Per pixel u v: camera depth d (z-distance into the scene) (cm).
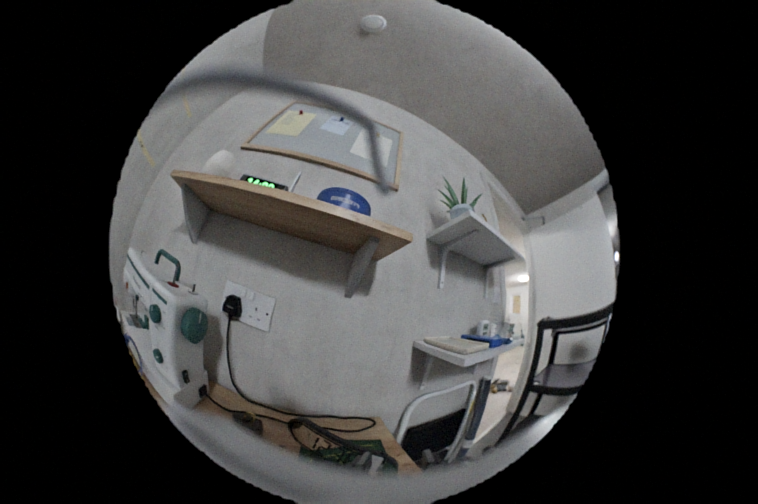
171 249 21.5
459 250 50.0
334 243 34.5
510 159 76.9
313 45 33.1
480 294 52.0
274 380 24.9
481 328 39.0
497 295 54.9
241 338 25.4
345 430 19.5
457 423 29.2
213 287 25.8
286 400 23.9
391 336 36.9
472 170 81.7
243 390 20.6
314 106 51.7
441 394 33.4
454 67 35.9
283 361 27.3
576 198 43.6
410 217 49.0
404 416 28.5
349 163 46.5
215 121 34.4
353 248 35.0
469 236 37.9
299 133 44.1
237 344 24.5
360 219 23.6
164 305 8.0
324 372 29.5
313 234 31.8
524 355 74.4
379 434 19.5
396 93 66.8
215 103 31.5
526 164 70.5
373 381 32.0
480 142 79.0
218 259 28.0
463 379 39.6
